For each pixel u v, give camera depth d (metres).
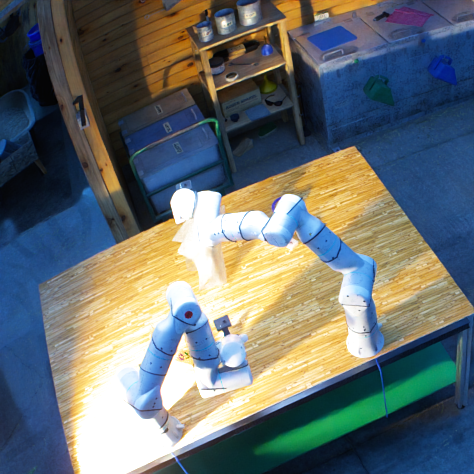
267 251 3.215
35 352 3.957
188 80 4.387
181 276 3.142
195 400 2.778
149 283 3.124
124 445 2.659
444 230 4.449
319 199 3.401
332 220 3.319
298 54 4.515
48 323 3.006
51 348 2.925
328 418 3.447
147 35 3.885
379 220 3.315
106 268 3.185
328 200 3.396
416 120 5.085
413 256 3.187
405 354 2.937
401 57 4.520
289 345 2.924
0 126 4.580
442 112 5.140
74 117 3.060
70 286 3.129
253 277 3.130
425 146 4.912
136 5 3.626
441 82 4.896
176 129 4.061
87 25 3.493
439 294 3.066
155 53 4.044
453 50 4.695
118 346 2.927
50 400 3.763
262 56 4.341
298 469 3.551
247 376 2.545
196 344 2.384
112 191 3.617
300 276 3.129
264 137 5.012
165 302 3.059
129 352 2.909
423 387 3.543
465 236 4.420
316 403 3.494
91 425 2.706
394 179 4.718
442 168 4.778
